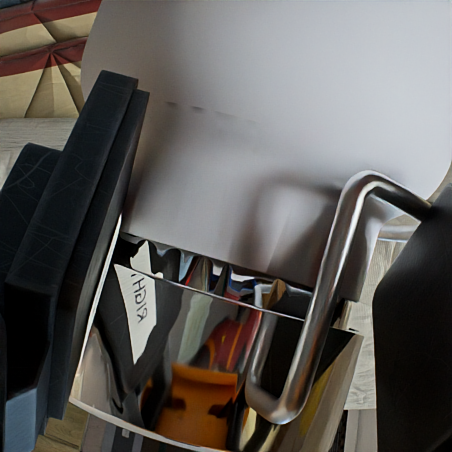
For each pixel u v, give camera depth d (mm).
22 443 67
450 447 74
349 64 87
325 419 101
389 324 100
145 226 97
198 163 96
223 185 95
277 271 95
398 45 90
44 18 479
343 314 106
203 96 90
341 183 97
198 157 96
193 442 89
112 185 71
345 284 103
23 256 60
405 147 95
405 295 97
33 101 519
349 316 109
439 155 101
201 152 96
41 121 469
